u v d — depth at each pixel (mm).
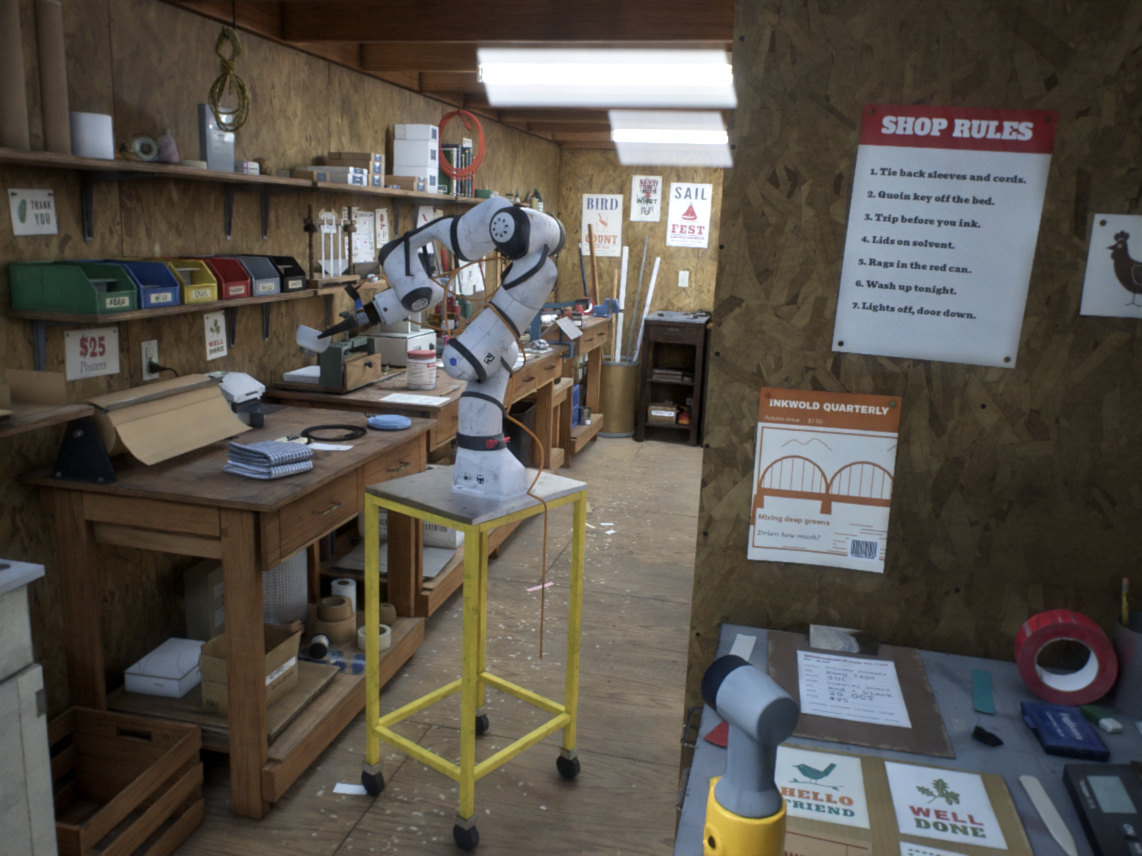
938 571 1463
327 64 3639
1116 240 1313
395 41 3165
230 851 2288
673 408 6754
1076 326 1348
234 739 2377
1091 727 1221
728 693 513
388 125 4210
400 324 4012
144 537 2363
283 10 3231
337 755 2712
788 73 1372
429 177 4168
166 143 2509
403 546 3229
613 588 4043
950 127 1335
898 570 1478
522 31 3054
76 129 2219
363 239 4068
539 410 5115
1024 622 1448
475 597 2190
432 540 3870
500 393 2353
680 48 3525
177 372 2917
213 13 2871
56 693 2539
